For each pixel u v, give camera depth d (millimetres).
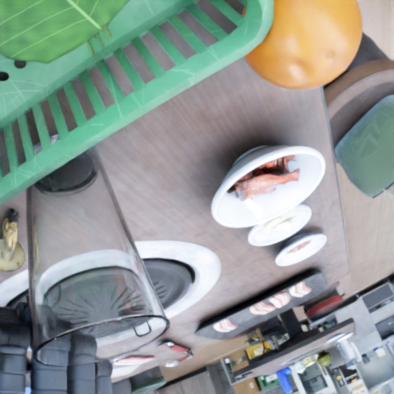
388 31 1355
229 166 400
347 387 5259
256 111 344
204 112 323
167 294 637
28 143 238
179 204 426
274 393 6067
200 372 6284
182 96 300
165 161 358
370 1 1209
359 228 3114
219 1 214
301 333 2612
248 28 205
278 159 386
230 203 418
